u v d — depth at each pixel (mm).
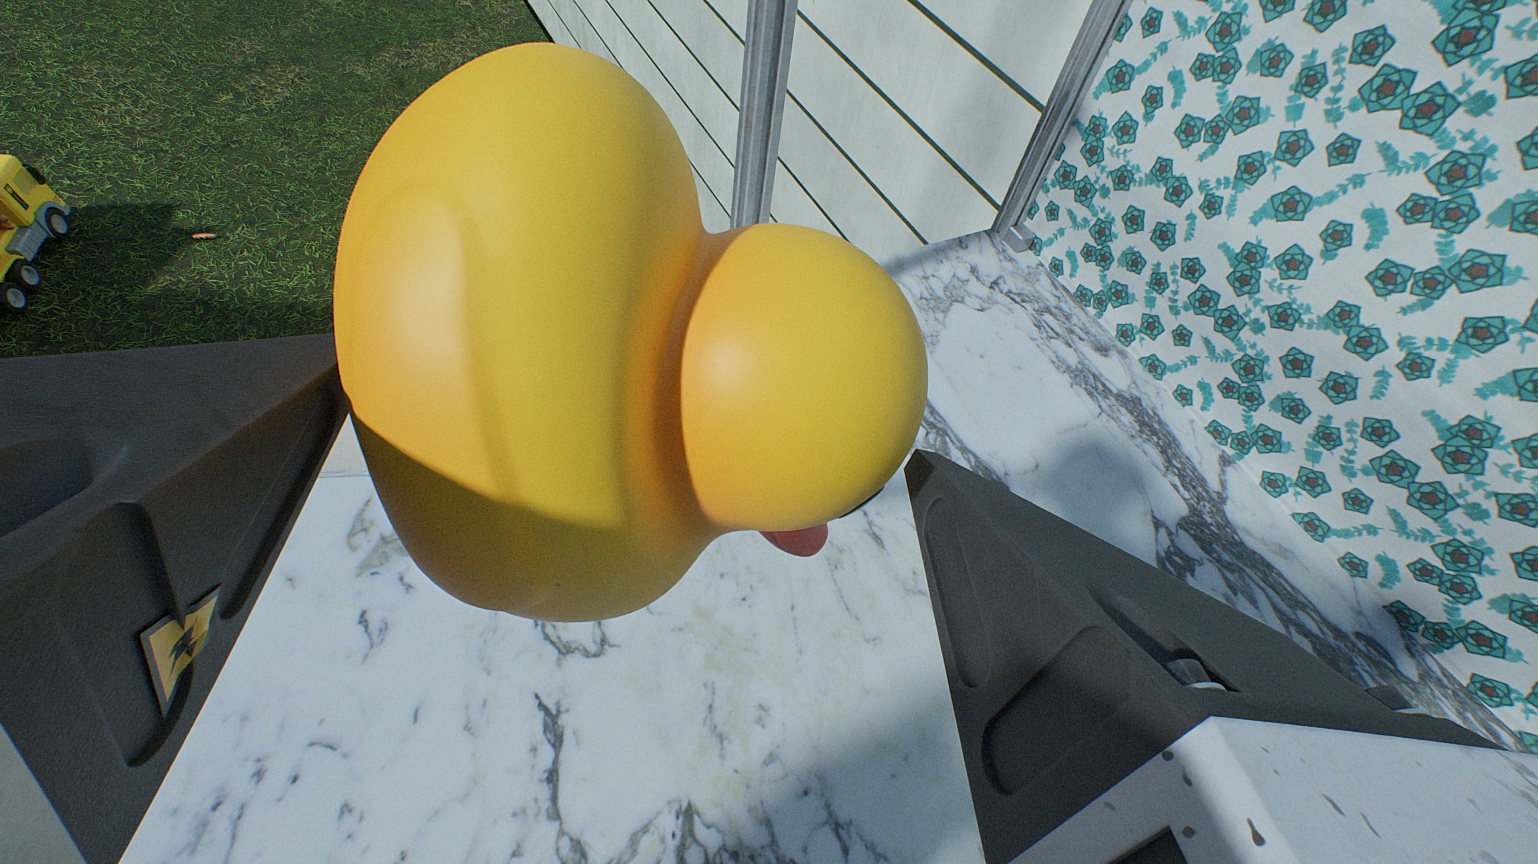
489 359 74
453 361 73
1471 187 392
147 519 54
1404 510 467
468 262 72
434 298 72
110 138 1676
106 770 56
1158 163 542
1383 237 432
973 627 98
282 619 402
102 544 50
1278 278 490
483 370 73
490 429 75
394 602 415
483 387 74
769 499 95
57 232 1457
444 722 381
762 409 88
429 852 348
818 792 384
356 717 378
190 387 70
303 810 352
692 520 102
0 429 55
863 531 482
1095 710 74
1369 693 80
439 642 405
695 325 90
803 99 1049
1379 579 494
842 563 466
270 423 71
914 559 474
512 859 350
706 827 368
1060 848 74
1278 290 493
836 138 1006
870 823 379
